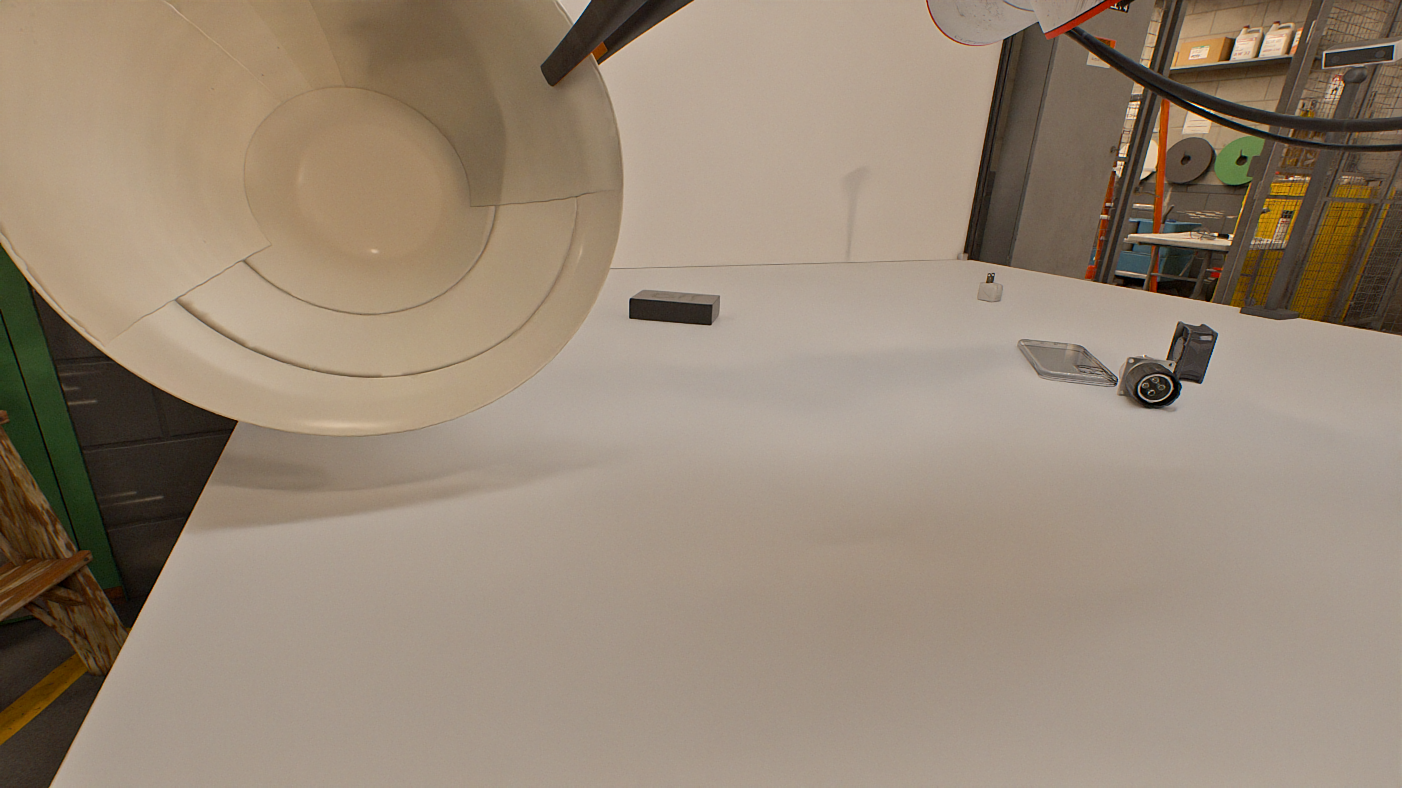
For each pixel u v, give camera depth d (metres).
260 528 0.374
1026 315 1.061
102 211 0.340
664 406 0.589
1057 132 2.412
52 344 1.374
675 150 1.317
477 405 0.401
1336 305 4.924
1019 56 2.396
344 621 0.303
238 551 0.352
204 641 0.288
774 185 1.439
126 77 0.347
